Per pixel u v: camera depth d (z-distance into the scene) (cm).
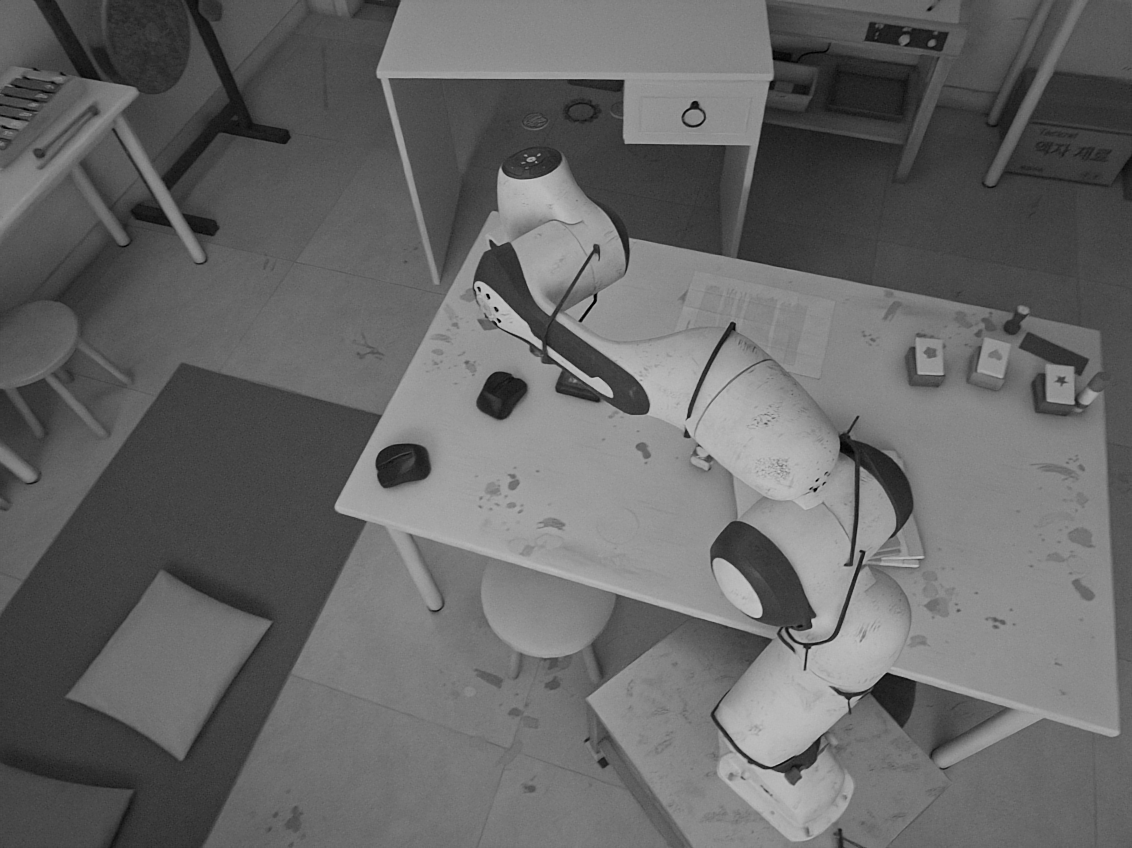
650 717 132.2
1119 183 265.7
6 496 216.9
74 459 222.6
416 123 219.2
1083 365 152.6
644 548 135.9
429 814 168.8
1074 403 144.2
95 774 175.6
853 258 251.9
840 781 120.0
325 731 179.1
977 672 122.1
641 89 187.8
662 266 172.0
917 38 228.4
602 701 134.0
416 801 170.3
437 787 171.7
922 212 262.0
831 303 164.0
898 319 161.1
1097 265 246.0
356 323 245.9
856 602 76.5
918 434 146.0
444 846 165.3
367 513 141.9
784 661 89.6
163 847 166.9
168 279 260.0
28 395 236.0
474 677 184.4
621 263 88.5
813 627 79.2
